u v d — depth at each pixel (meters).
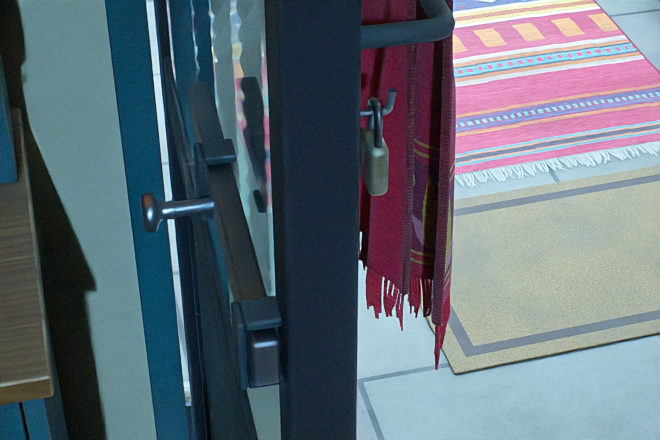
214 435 1.790
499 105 3.234
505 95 3.271
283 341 0.740
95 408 1.974
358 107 0.640
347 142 0.651
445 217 0.784
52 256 1.791
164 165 3.043
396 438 2.360
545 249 2.779
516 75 3.347
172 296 1.883
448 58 0.727
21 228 1.438
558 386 2.464
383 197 0.791
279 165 0.660
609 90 3.288
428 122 0.799
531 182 2.985
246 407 1.109
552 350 2.532
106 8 1.596
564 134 3.131
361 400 2.436
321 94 0.631
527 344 2.545
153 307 1.887
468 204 2.907
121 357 1.927
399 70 0.737
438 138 0.798
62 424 1.772
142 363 1.944
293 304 0.706
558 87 3.300
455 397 2.442
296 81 0.624
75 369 1.919
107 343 1.905
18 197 1.484
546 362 2.515
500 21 3.572
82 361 1.914
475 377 2.484
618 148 3.085
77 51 1.619
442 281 0.814
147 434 2.032
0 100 1.442
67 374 1.921
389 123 0.759
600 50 3.446
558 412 2.410
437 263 0.807
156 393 1.986
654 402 2.430
